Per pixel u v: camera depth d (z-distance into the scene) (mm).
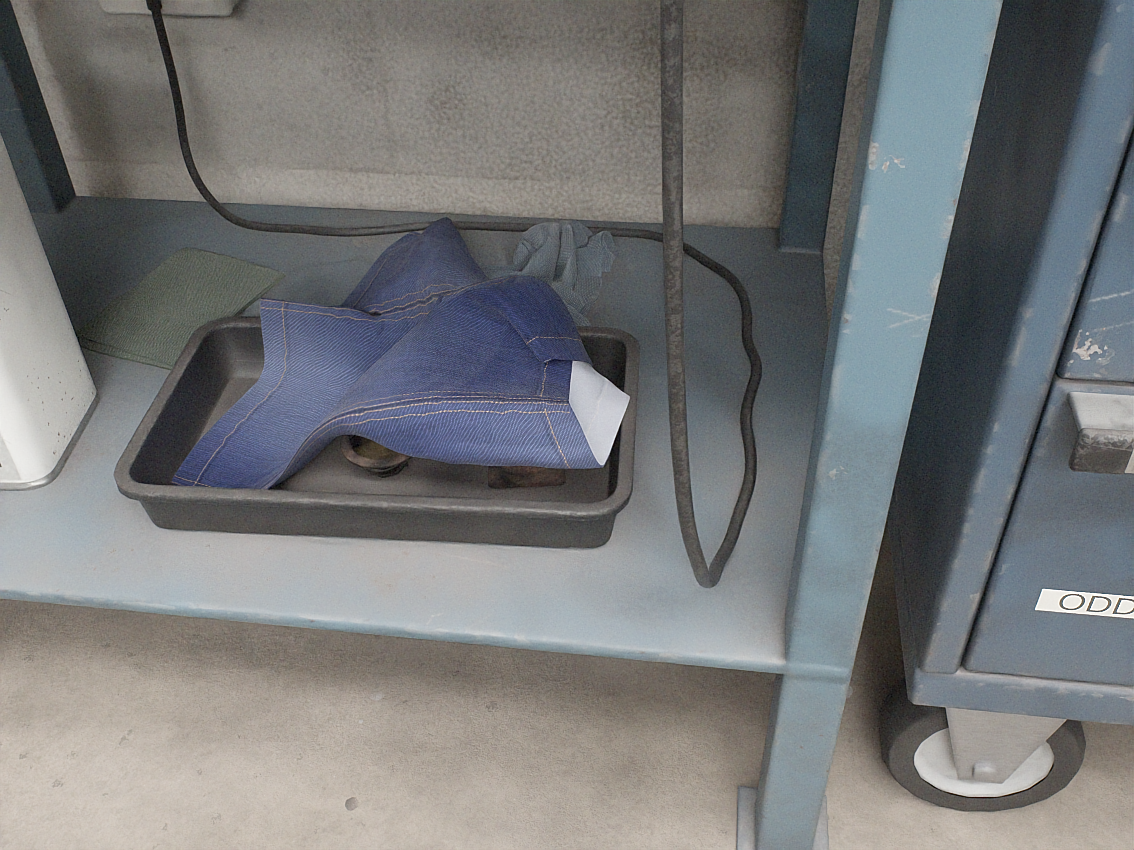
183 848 751
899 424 494
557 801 771
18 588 666
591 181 1031
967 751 701
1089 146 415
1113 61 394
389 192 1067
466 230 973
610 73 961
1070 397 485
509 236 963
